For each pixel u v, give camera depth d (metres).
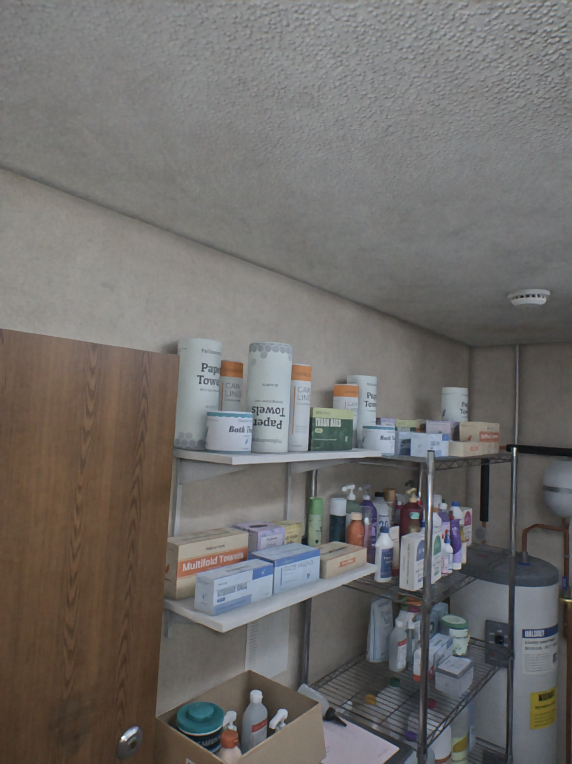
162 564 1.213
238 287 1.606
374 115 0.816
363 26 0.633
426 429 2.254
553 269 1.555
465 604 2.536
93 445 1.080
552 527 2.744
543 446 2.869
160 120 0.861
